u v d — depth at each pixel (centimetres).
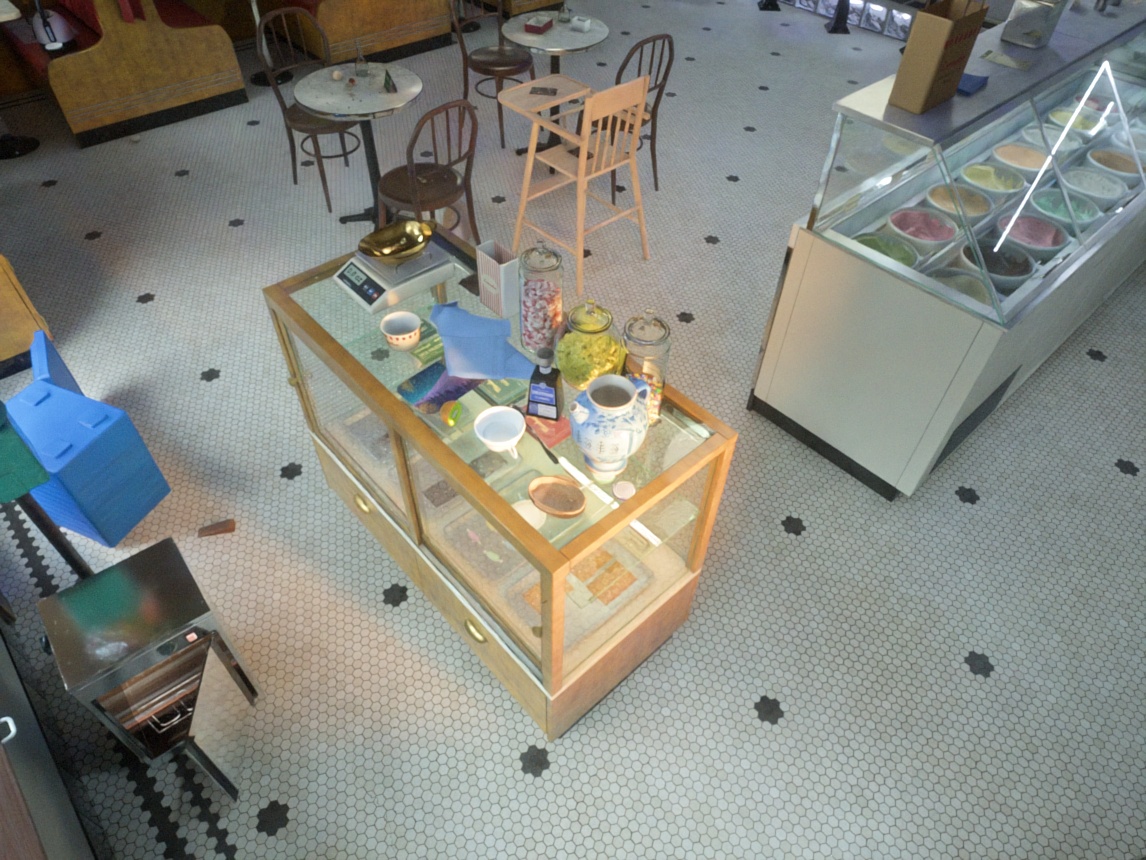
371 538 262.4
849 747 216.1
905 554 263.3
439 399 175.3
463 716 219.6
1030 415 313.8
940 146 203.6
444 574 206.9
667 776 209.3
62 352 326.1
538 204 423.0
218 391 311.7
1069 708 225.9
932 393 240.7
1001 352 231.1
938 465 271.8
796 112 517.3
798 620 244.2
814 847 197.7
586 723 219.1
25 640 232.7
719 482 180.3
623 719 220.1
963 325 221.6
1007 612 248.2
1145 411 317.2
